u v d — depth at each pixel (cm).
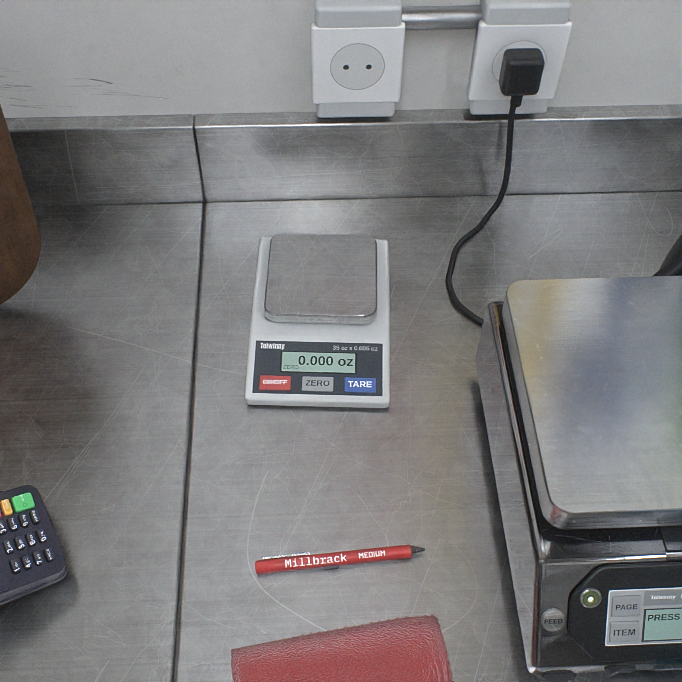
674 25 84.3
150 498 74.8
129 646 67.3
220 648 67.3
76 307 87.2
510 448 67.7
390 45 80.7
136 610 69.0
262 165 92.8
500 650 67.5
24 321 86.1
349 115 86.8
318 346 81.7
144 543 72.4
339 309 82.2
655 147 93.4
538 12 78.8
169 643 67.5
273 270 85.0
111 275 89.8
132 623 68.4
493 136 91.2
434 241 93.2
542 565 60.9
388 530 73.4
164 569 71.1
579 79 88.7
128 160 91.4
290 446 78.0
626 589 61.2
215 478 76.1
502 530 73.5
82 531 73.0
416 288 89.2
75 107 88.5
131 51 83.7
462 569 71.4
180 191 95.1
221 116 89.5
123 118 89.1
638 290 71.0
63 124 88.4
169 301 87.8
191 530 73.1
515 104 84.2
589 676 66.4
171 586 70.2
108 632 68.0
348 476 76.3
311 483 75.9
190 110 89.4
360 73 82.9
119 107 88.7
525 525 63.7
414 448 78.1
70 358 83.5
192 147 90.5
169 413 80.0
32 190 94.0
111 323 86.1
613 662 63.3
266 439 78.4
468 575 71.1
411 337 85.5
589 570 61.1
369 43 80.5
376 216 95.3
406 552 71.2
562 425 63.2
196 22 81.7
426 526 73.6
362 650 65.1
